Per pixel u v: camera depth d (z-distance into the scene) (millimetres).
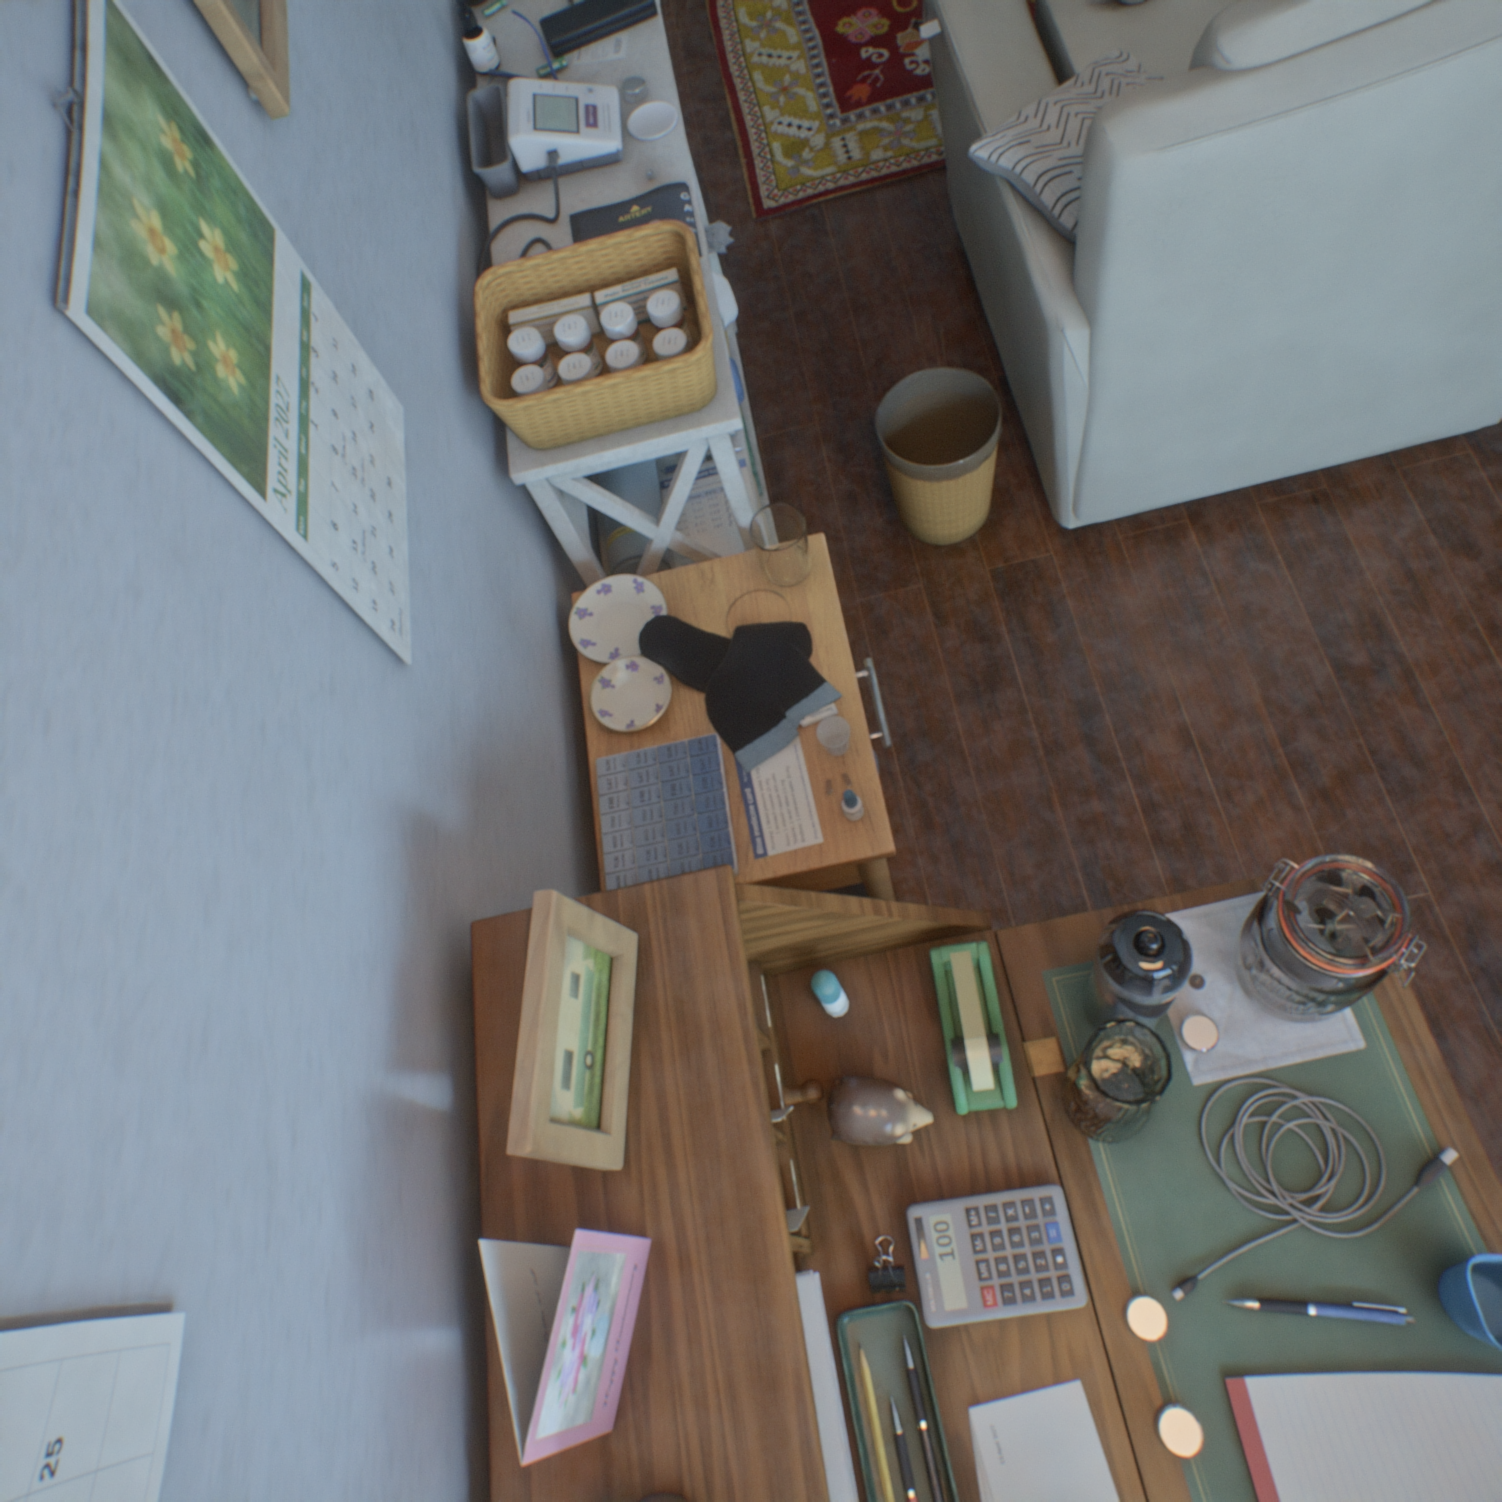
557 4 1855
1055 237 1781
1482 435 2164
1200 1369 1004
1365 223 1590
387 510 1065
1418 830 1883
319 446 951
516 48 1827
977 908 1954
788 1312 824
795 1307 826
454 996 988
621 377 1360
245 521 819
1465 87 1447
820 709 1478
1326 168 1501
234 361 842
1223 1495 969
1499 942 1793
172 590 711
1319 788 1939
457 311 1483
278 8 1047
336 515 953
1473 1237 1013
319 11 1234
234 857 711
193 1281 596
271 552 846
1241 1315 1015
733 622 1574
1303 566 2116
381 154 1323
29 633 582
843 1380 1047
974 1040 1081
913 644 2191
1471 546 2074
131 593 670
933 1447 1011
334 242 1114
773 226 2726
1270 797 1947
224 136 934
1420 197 1570
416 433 1219
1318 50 1441
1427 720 1956
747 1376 812
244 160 960
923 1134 1122
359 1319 737
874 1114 1086
